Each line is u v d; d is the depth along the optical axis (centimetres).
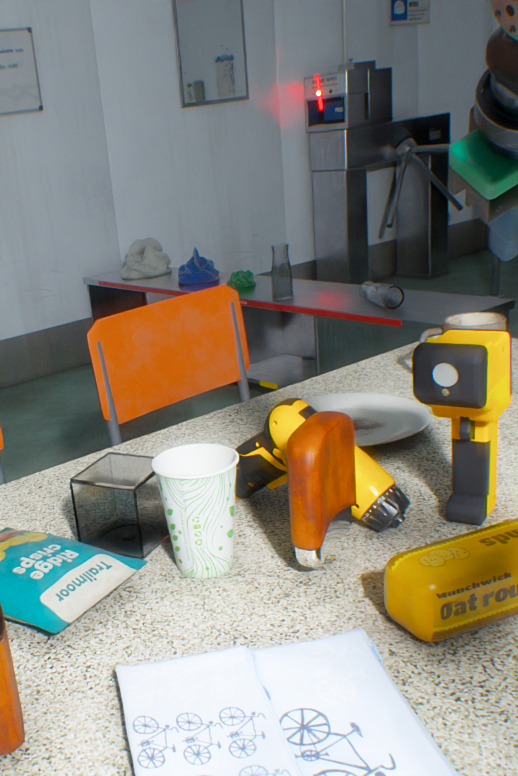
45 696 65.9
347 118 467.4
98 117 423.5
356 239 496.2
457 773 51.9
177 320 167.9
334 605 72.5
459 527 82.3
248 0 454.2
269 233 498.6
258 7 458.6
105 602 77.8
